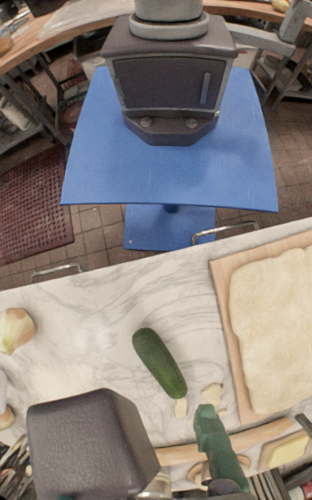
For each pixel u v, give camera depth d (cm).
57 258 124.3
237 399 26.1
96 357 29.4
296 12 8.6
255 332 24.3
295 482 45.9
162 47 16.2
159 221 119.8
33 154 131.8
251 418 25.1
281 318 24.0
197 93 24.7
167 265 29.5
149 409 28.1
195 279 29.1
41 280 124.2
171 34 14.5
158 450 25.5
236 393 26.3
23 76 78.1
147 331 26.2
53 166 128.5
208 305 28.8
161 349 24.9
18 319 25.4
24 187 128.7
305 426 21.2
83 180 37.7
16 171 130.6
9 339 23.3
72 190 37.8
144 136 34.8
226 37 15.4
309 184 115.7
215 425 10.4
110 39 16.5
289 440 24.3
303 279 24.0
